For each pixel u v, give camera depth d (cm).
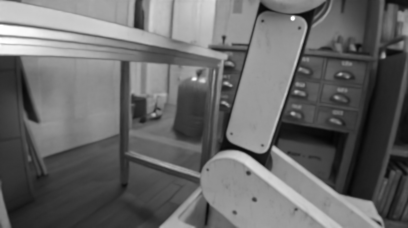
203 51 69.8
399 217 77.4
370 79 104.7
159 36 47.9
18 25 23.3
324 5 43.5
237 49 114.6
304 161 117.5
